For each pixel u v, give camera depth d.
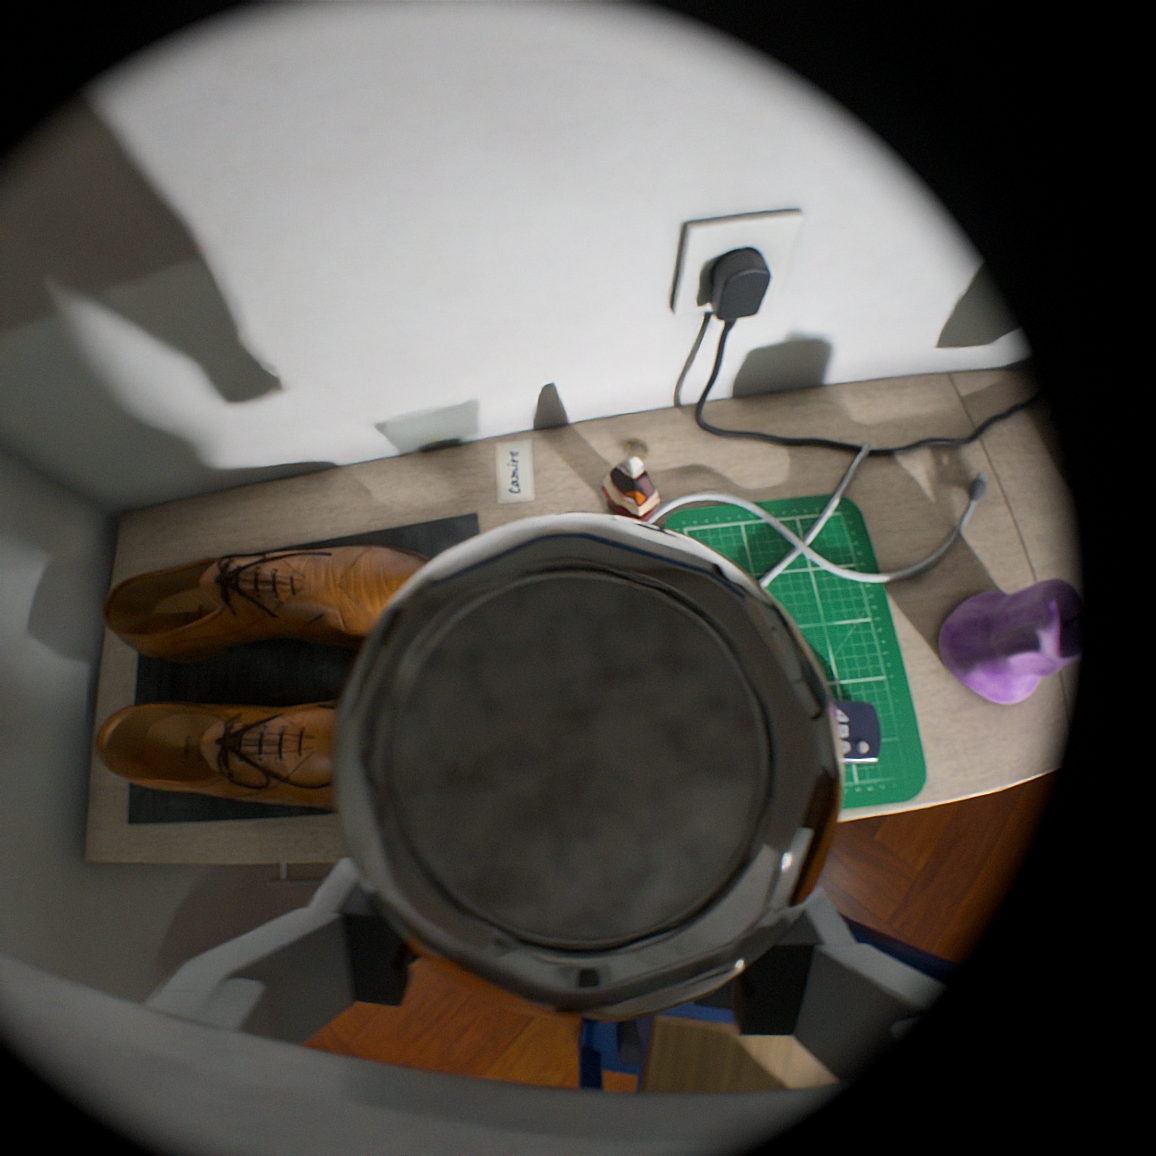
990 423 0.452
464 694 0.069
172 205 0.307
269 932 0.077
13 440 0.498
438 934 0.060
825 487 0.477
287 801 0.444
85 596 0.598
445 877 0.064
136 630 0.526
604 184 0.318
